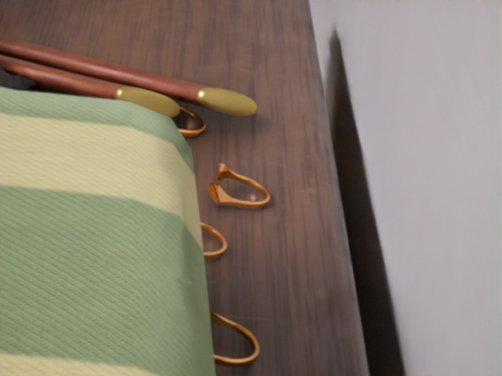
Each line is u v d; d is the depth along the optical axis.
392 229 0.502
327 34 0.785
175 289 0.326
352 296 0.455
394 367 0.478
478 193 0.360
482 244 0.352
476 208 0.361
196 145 0.546
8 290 0.308
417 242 0.447
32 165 0.364
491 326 0.336
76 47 0.629
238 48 0.642
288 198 0.511
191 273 0.342
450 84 0.408
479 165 0.361
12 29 0.643
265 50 0.643
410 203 0.466
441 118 0.419
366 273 0.563
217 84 0.602
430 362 0.412
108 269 0.323
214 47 0.641
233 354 0.418
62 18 0.661
